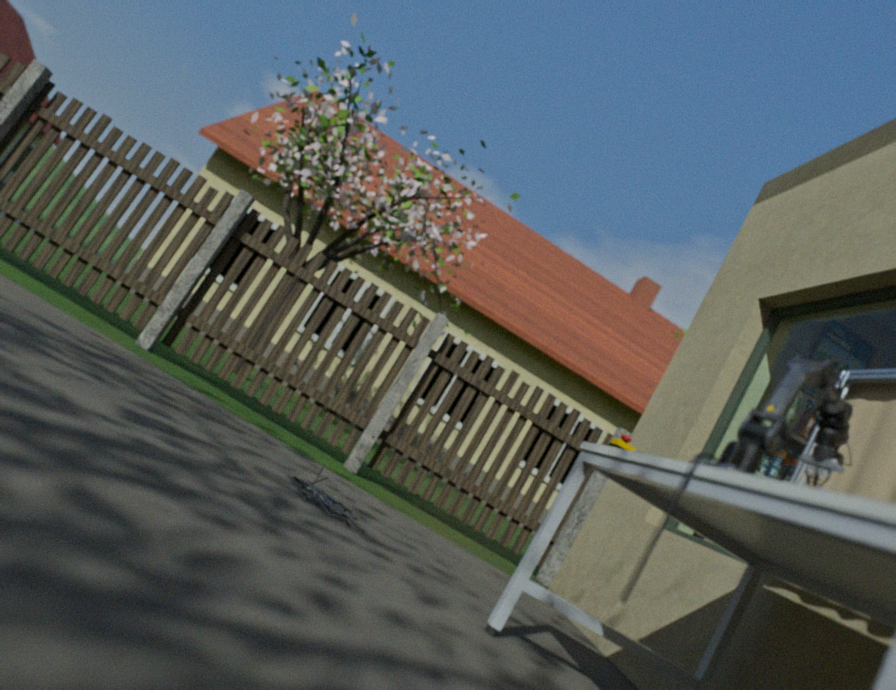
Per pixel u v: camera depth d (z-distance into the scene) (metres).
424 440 4.493
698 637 2.509
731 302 3.859
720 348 3.664
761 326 3.581
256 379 4.334
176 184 4.352
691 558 2.828
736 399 3.465
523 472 4.594
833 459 1.767
